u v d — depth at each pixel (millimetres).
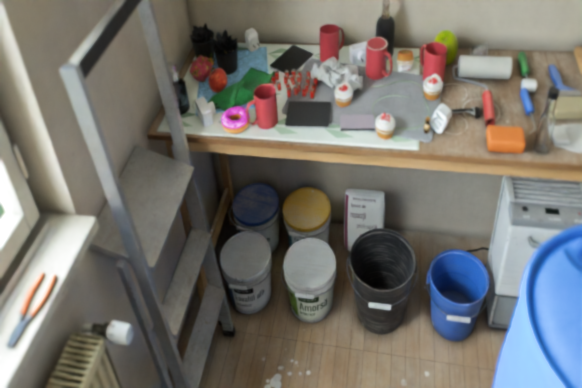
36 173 1456
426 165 1746
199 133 1849
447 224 2542
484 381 2075
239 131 1815
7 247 1342
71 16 1443
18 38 1246
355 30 2124
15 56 1257
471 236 2550
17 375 1205
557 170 1654
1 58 1269
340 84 1876
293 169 2563
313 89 1904
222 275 2536
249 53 2162
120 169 1747
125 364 1852
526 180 2028
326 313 2319
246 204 2528
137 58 1821
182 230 2300
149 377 2050
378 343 2225
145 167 1784
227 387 2155
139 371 1962
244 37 2244
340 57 2090
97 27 1335
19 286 1352
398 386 2093
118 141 1725
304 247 2321
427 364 2143
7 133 1398
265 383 2152
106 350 1474
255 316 2367
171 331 1718
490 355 2144
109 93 1655
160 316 1643
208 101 1954
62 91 1421
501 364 1307
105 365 1470
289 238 2502
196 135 1844
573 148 1628
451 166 1728
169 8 2053
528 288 1181
